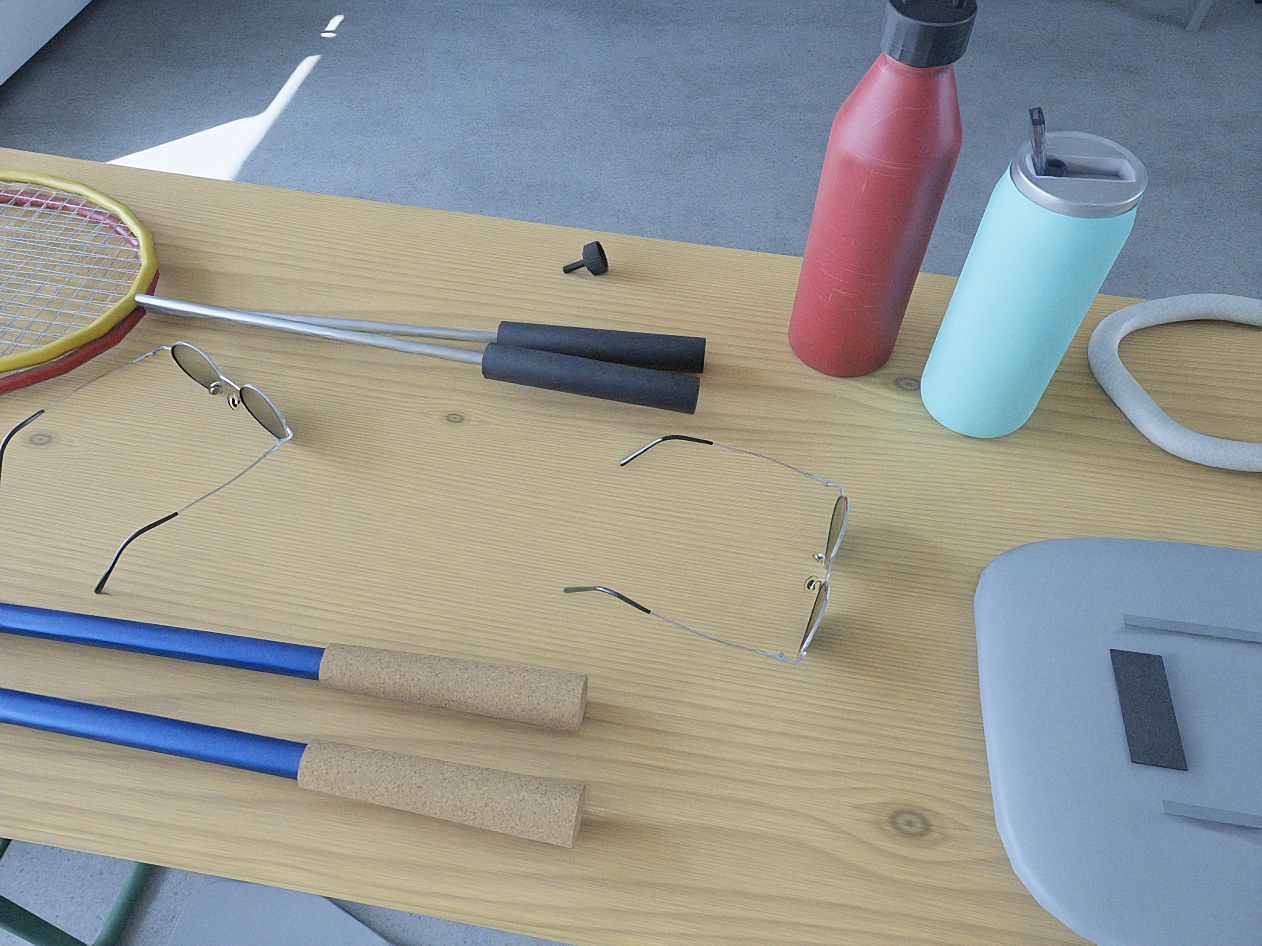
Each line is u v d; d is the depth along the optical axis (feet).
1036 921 1.474
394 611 1.774
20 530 1.867
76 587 1.793
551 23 8.063
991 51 7.910
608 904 1.473
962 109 7.388
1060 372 2.182
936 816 1.565
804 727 1.652
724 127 7.190
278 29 7.888
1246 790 1.494
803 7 8.309
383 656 1.625
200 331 2.207
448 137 7.035
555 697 1.575
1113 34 8.093
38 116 7.047
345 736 1.627
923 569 1.853
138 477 1.950
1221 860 1.438
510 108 7.284
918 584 1.832
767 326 2.257
